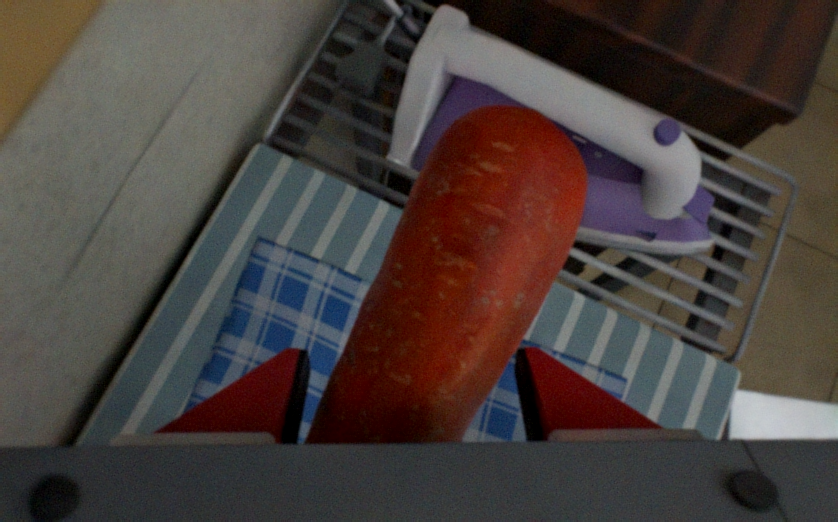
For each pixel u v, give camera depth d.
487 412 0.486
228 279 0.494
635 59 0.612
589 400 0.136
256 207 0.509
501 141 0.133
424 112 0.463
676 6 0.586
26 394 0.404
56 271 0.374
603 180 0.486
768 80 0.577
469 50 0.429
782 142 1.497
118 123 0.365
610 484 0.093
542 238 0.134
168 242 0.497
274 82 0.550
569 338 0.506
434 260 0.133
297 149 0.548
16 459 0.094
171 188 0.461
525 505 0.090
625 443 0.099
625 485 0.093
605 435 0.122
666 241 0.529
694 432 0.123
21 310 0.359
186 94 0.421
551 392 0.139
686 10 0.586
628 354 0.507
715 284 0.560
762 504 0.088
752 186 0.585
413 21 0.437
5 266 0.329
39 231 0.342
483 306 0.132
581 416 0.131
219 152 0.510
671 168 0.435
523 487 0.092
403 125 0.478
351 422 0.136
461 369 0.134
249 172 0.516
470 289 0.131
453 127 0.142
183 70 0.404
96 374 0.484
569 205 0.137
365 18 0.591
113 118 0.358
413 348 0.133
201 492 0.090
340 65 0.547
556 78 0.426
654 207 0.483
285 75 0.566
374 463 0.095
